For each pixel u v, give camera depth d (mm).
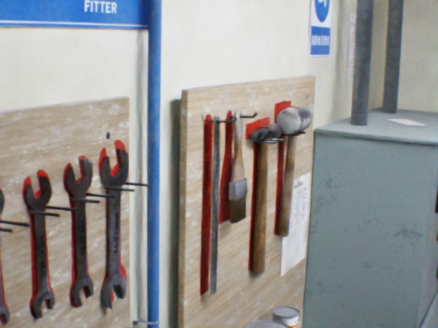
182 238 1068
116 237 874
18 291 725
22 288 730
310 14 1557
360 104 1738
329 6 1680
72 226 800
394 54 2053
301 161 1523
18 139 698
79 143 794
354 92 1742
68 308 811
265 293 1421
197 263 1113
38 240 738
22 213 718
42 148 735
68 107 767
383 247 1641
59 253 784
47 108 734
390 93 2080
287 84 1386
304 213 1583
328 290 1742
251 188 1280
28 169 718
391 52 2055
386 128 1718
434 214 1656
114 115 851
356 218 1667
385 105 2098
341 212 1686
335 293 1733
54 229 770
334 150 1667
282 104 1372
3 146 679
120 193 872
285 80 1373
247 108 1218
